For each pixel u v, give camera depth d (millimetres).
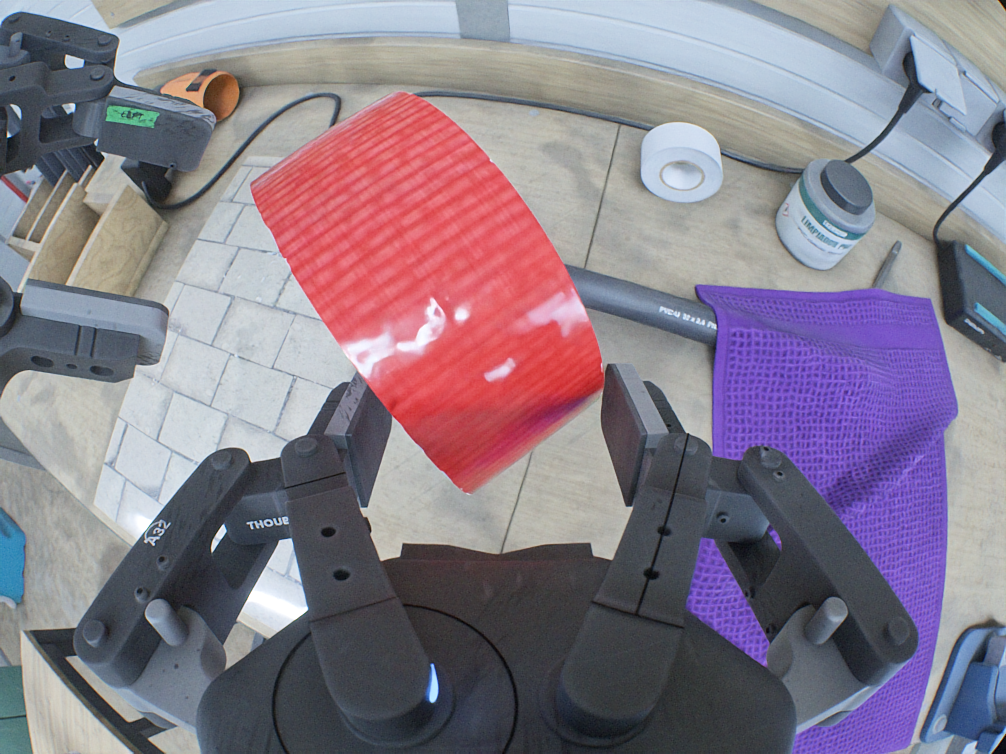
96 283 404
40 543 1268
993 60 148
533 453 381
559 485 371
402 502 376
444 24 447
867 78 300
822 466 350
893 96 297
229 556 89
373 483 117
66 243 443
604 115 481
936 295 391
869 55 273
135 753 282
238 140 534
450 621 60
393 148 101
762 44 336
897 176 366
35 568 1232
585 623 50
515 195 99
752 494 84
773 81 373
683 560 61
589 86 459
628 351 401
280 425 403
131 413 421
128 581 57
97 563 1238
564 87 472
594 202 450
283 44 499
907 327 380
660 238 433
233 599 79
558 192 457
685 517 69
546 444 382
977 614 265
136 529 380
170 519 72
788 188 445
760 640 310
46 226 757
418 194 97
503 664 54
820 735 265
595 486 368
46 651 333
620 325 408
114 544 1260
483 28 441
